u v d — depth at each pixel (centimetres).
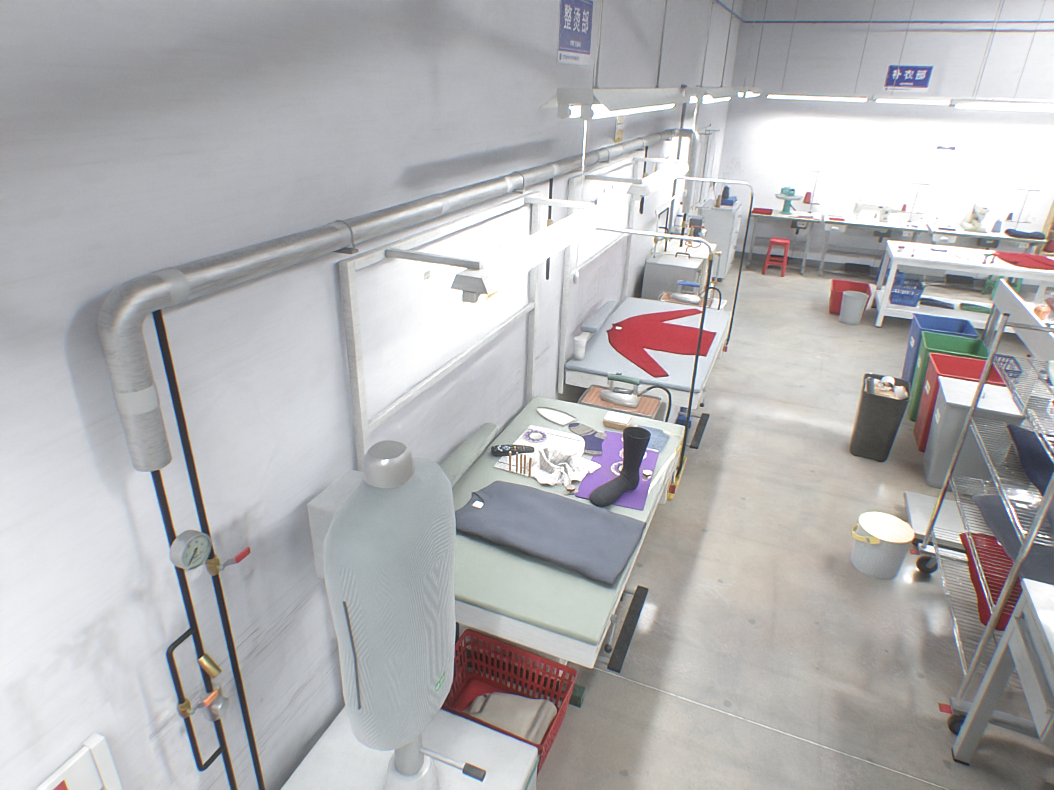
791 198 870.1
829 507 402.5
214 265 132.7
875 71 821.9
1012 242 835.9
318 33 161.0
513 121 273.5
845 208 892.3
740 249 964.5
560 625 203.4
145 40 121.0
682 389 366.2
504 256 202.0
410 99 202.1
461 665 286.6
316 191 170.7
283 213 161.3
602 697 274.0
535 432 311.6
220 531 161.5
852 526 385.8
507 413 330.6
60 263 114.2
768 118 886.1
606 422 318.0
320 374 186.3
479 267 186.7
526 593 215.6
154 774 156.5
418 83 204.5
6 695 119.7
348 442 205.4
